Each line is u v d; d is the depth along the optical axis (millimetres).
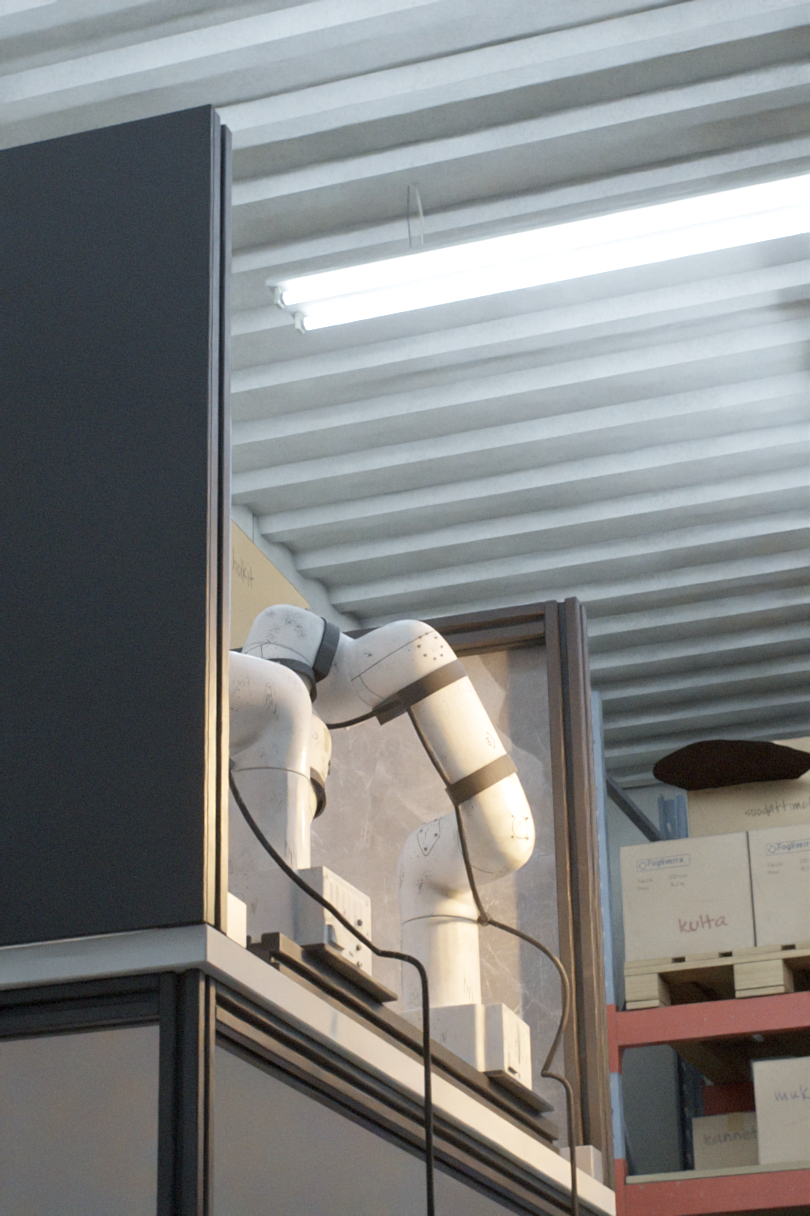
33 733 2007
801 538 7908
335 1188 2693
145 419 2077
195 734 1960
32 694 2020
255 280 6351
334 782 3189
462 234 6175
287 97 5709
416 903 2701
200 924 1910
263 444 7158
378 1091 2240
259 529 7689
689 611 8355
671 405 7045
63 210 2180
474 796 2638
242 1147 2496
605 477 7390
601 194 6038
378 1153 2535
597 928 2997
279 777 2266
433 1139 2359
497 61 5568
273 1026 2031
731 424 7206
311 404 7047
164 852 1933
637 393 7027
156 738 1970
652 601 8326
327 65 5616
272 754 2273
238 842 2246
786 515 7733
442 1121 2391
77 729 1996
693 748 7693
